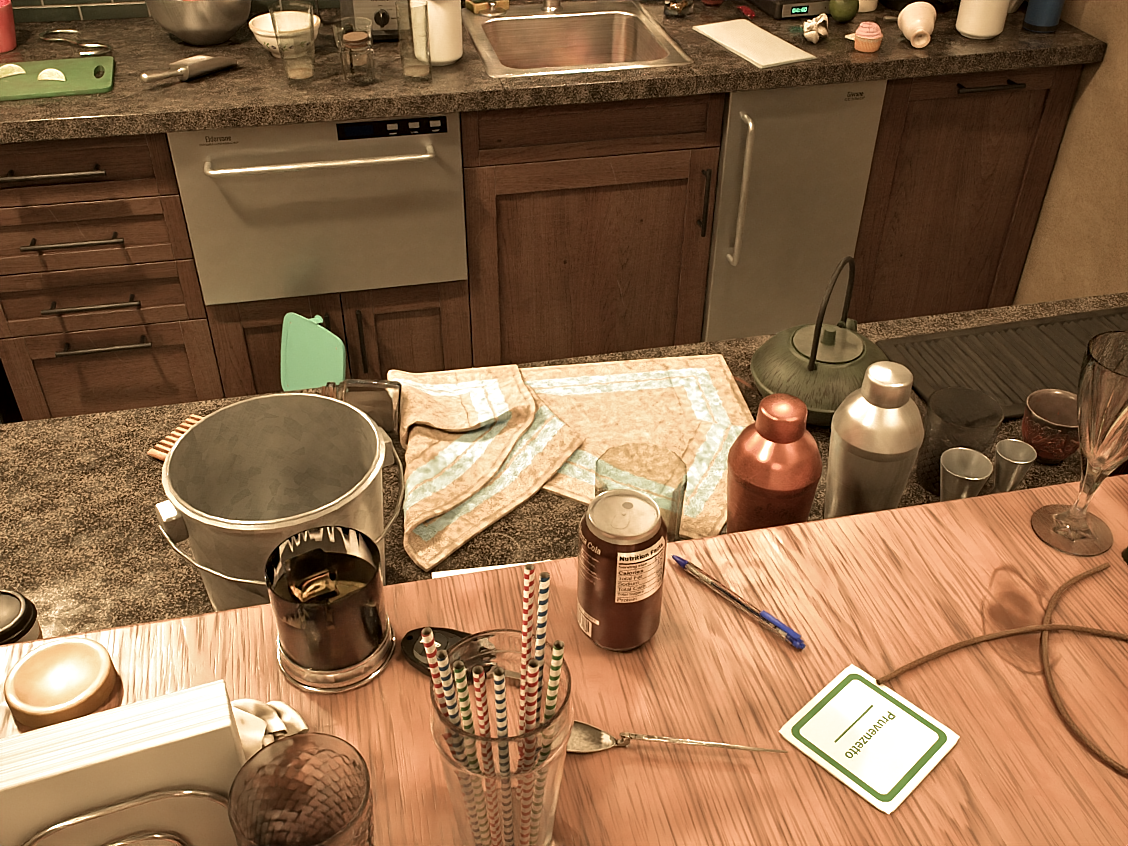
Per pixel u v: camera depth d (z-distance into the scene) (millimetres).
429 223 2456
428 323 2640
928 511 990
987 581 920
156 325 2478
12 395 2628
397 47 2480
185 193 2294
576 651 853
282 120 2214
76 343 2461
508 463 1264
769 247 2691
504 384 1360
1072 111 2682
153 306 2455
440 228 2469
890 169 2666
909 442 1054
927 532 967
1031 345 1490
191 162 2258
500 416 1291
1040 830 734
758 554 943
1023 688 830
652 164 2515
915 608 894
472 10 2682
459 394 1372
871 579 920
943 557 942
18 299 2380
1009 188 2787
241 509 1108
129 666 838
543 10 2700
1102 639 870
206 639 860
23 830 629
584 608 837
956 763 775
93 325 2444
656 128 2473
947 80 2558
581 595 834
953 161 2702
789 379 1312
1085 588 915
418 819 735
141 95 2222
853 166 2608
